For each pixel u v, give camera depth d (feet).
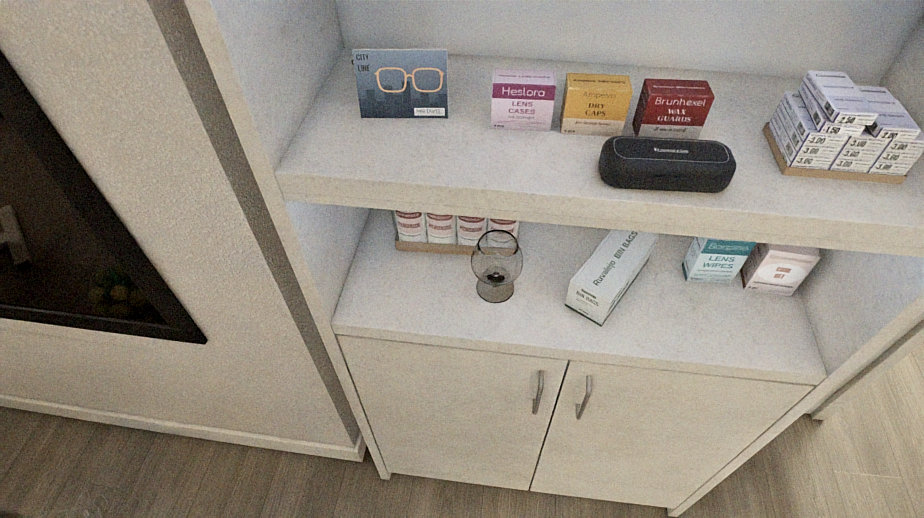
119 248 3.099
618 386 3.284
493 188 2.159
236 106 1.987
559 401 3.554
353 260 3.494
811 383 2.979
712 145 2.106
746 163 2.252
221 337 3.929
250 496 5.434
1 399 5.870
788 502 5.324
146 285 3.390
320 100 2.599
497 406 3.745
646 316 3.178
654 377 3.140
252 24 1.944
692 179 2.064
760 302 3.235
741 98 2.583
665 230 2.204
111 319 3.875
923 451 5.628
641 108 2.290
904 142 2.013
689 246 3.546
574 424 3.813
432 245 3.468
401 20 2.781
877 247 2.112
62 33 2.053
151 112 2.317
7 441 5.809
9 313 4.029
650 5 2.548
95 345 4.386
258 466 5.640
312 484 5.514
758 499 5.352
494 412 3.832
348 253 3.401
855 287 2.736
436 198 2.235
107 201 2.851
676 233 2.209
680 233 2.206
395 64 2.317
